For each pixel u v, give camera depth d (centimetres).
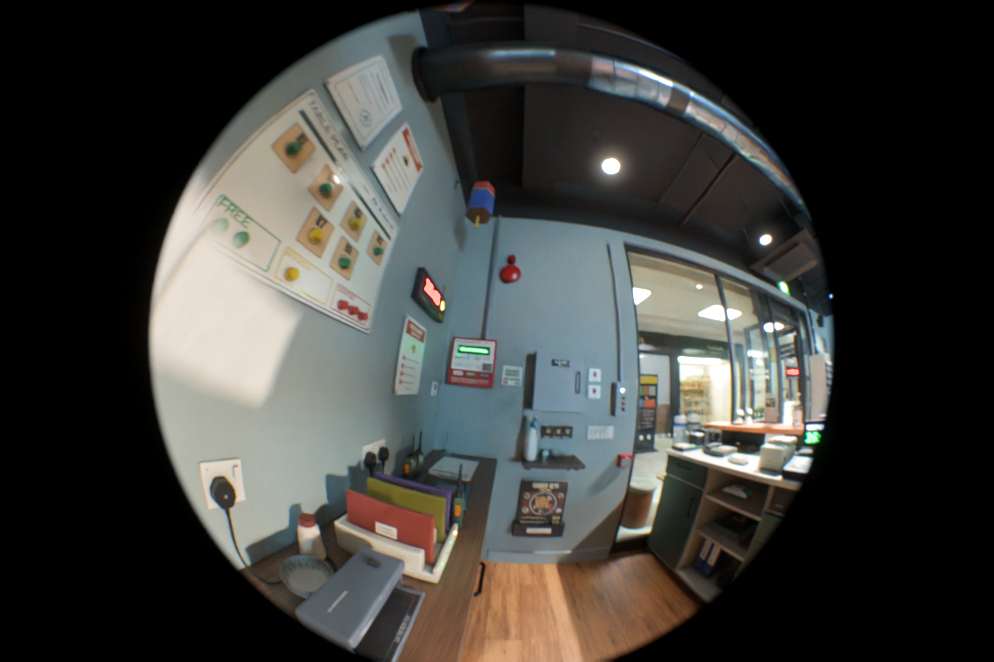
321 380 43.1
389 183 56.6
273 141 15.9
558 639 37.5
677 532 73.8
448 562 34.6
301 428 35.5
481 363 134.4
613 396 130.2
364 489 56.5
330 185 32.6
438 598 22.8
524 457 117.9
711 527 57.7
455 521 50.5
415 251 88.0
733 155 61.2
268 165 17.6
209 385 15.3
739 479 66.2
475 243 164.5
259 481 21.5
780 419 102.4
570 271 153.4
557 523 110.3
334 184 35.4
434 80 47.8
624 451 121.4
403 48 29.2
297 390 35.4
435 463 104.1
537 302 149.5
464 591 25.7
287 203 25.2
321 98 19.8
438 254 116.3
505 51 37.5
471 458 122.0
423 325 106.8
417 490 46.2
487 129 130.4
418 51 34.5
